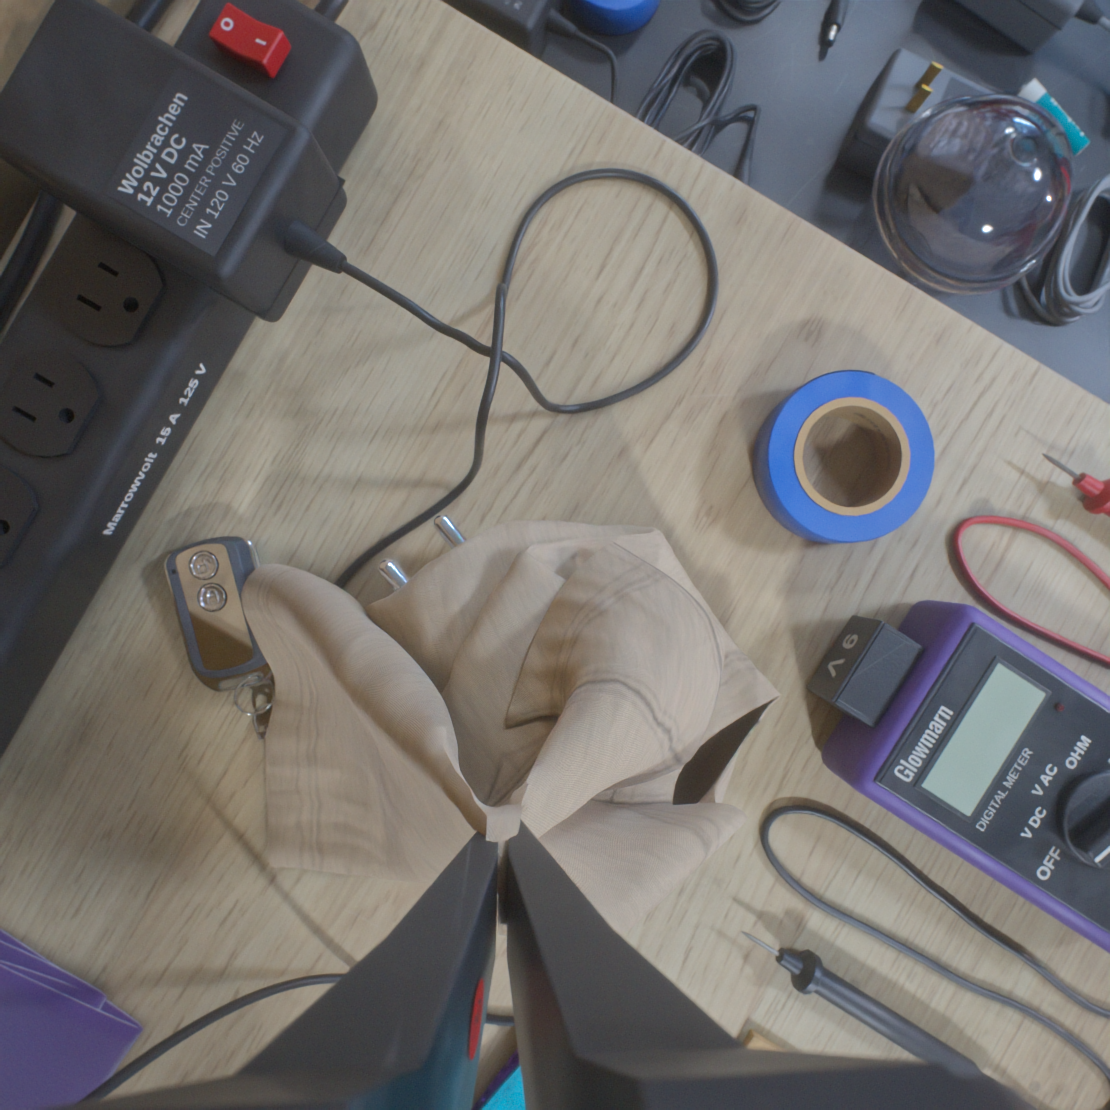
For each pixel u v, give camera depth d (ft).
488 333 0.840
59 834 0.824
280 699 0.812
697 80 1.242
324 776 0.801
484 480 0.841
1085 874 0.748
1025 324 1.268
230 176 0.581
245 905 0.833
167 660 0.828
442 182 0.836
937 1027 0.867
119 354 0.708
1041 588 0.868
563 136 0.841
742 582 0.854
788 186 1.249
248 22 0.693
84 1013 0.808
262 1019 0.835
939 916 0.866
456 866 0.315
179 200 0.579
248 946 0.834
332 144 0.769
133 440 0.723
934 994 0.866
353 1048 0.199
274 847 0.816
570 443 0.844
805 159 1.250
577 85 0.843
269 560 0.832
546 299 0.842
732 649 0.778
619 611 0.539
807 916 0.860
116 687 0.826
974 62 1.261
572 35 1.173
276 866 0.823
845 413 0.836
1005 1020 0.870
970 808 0.740
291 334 0.831
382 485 0.836
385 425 0.836
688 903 0.854
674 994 0.227
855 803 0.861
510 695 0.565
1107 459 0.870
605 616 0.535
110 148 0.578
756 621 0.855
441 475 0.839
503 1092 0.812
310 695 0.795
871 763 0.746
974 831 0.743
